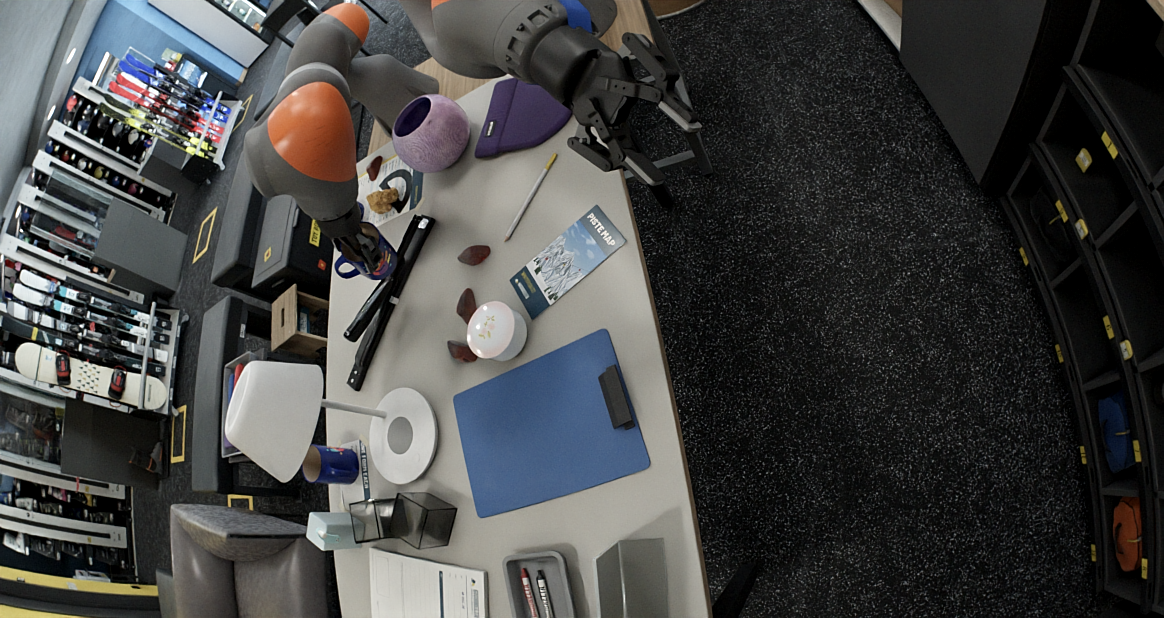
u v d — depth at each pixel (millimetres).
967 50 816
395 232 1084
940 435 1019
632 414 695
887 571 971
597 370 742
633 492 660
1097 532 609
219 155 4106
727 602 821
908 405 1089
